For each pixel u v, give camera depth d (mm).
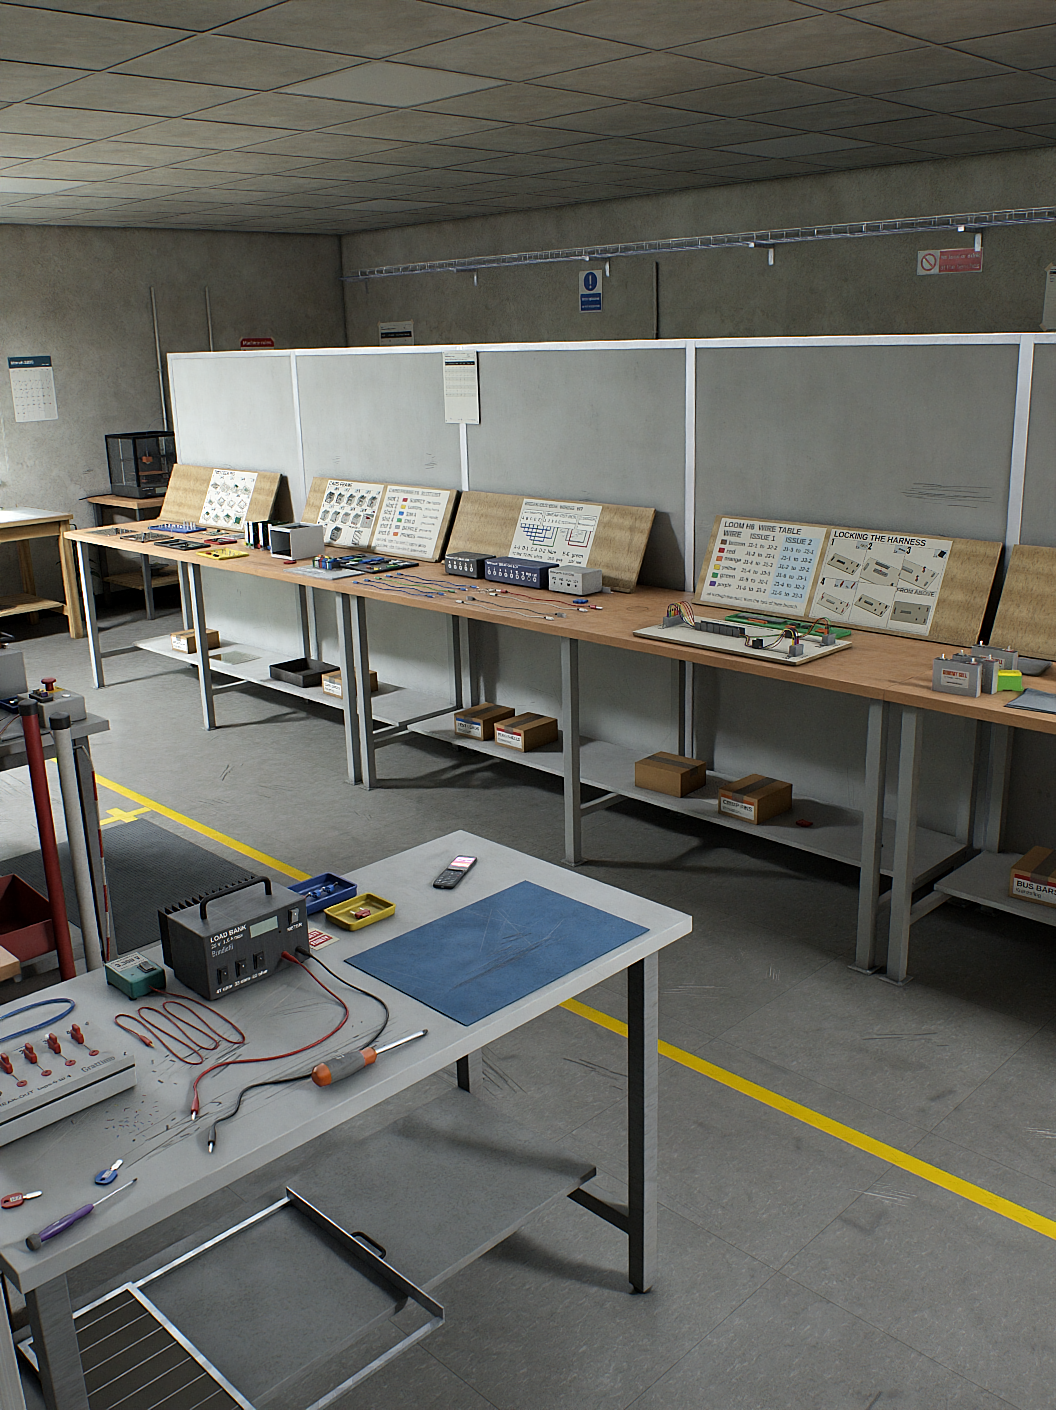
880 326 6716
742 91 4395
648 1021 2211
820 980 3520
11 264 8034
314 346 9784
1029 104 4749
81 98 4133
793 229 6958
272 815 4882
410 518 5465
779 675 3491
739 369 4203
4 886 3989
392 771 5341
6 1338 1269
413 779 5237
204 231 8948
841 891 4074
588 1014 3382
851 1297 2352
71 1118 1633
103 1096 1663
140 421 8870
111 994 1949
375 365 5555
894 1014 3331
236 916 1945
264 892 2028
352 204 7667
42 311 8233
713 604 4283
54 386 8384
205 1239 2213
